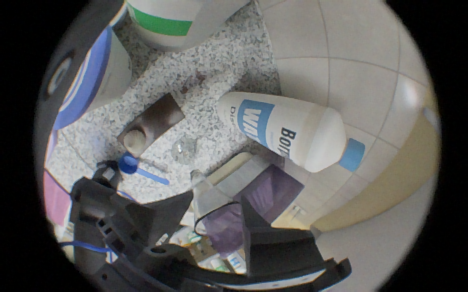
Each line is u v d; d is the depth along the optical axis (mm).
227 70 215
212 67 195
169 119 156
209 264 689
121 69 69
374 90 65
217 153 294
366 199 135
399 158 52
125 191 168
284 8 84
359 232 127
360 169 135
